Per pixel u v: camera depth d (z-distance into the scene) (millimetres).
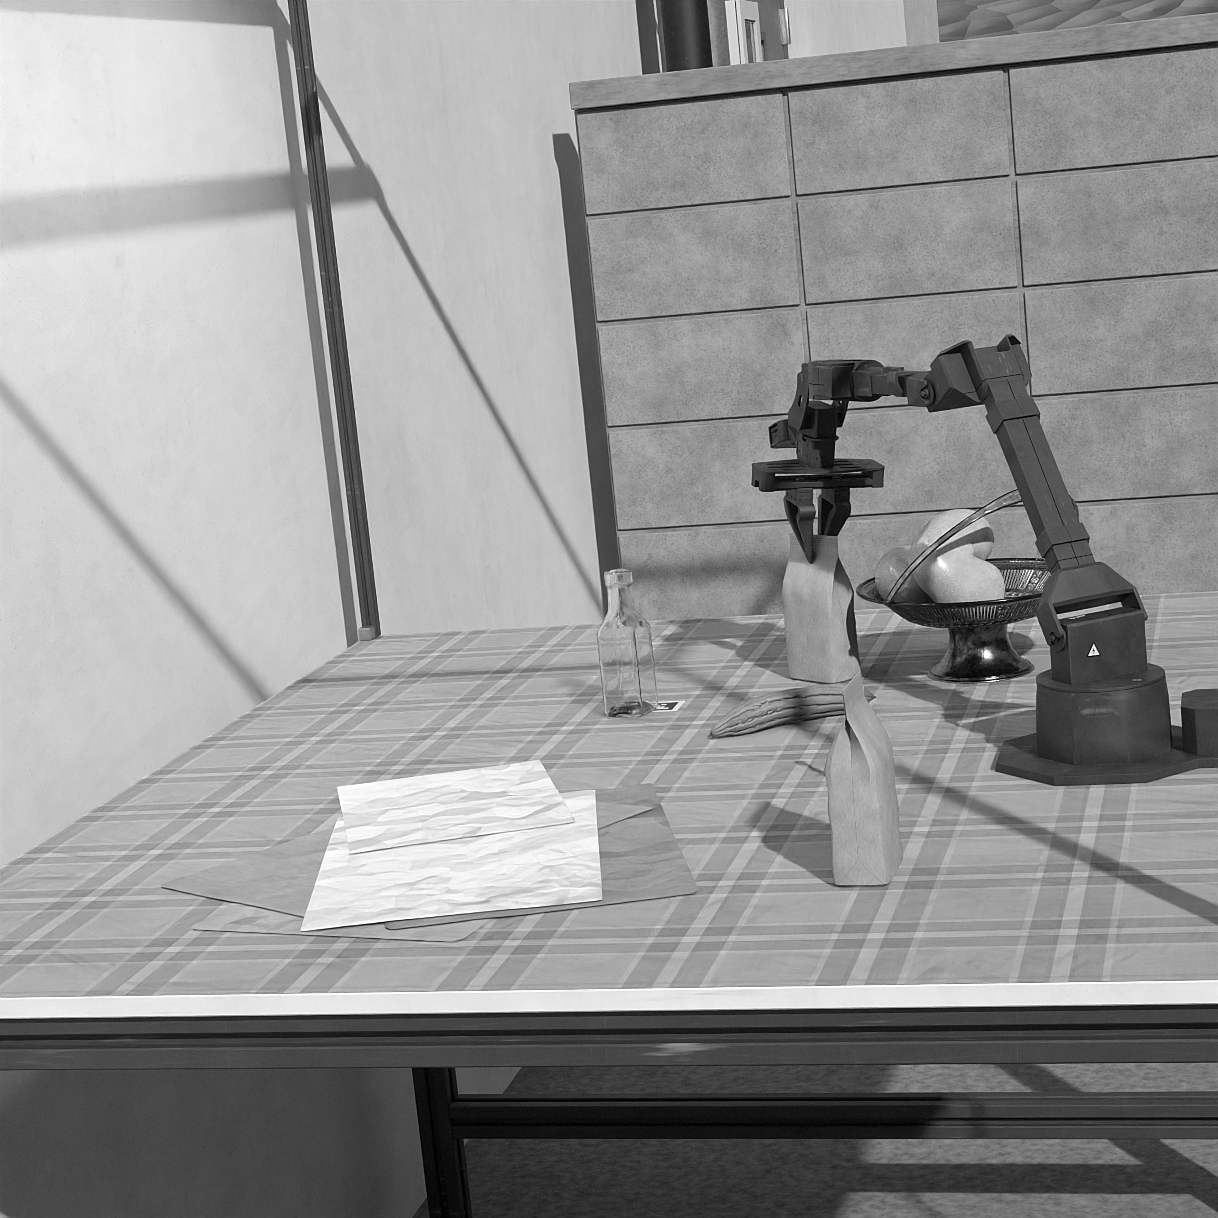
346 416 3427
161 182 3062
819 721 2726
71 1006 2043
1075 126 4487
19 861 2480
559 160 4853
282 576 3372
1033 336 4576
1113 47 4430
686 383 4746
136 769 2909
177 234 3100
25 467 2686
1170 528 4585
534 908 2146
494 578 4300
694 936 2033
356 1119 3532
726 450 4753
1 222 2663
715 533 4789
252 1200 3166
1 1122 2562
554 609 4652
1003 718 2656
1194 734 2394
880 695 2821
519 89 4609
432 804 2518
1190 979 1820
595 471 4992
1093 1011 1851
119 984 2059
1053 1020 1859
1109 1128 3327
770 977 1916
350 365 3669
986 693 2778
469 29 4327
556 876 2230
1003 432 2495
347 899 2222
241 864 2380
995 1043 1874
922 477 4674
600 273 4744
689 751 2651
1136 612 2434
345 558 3607
